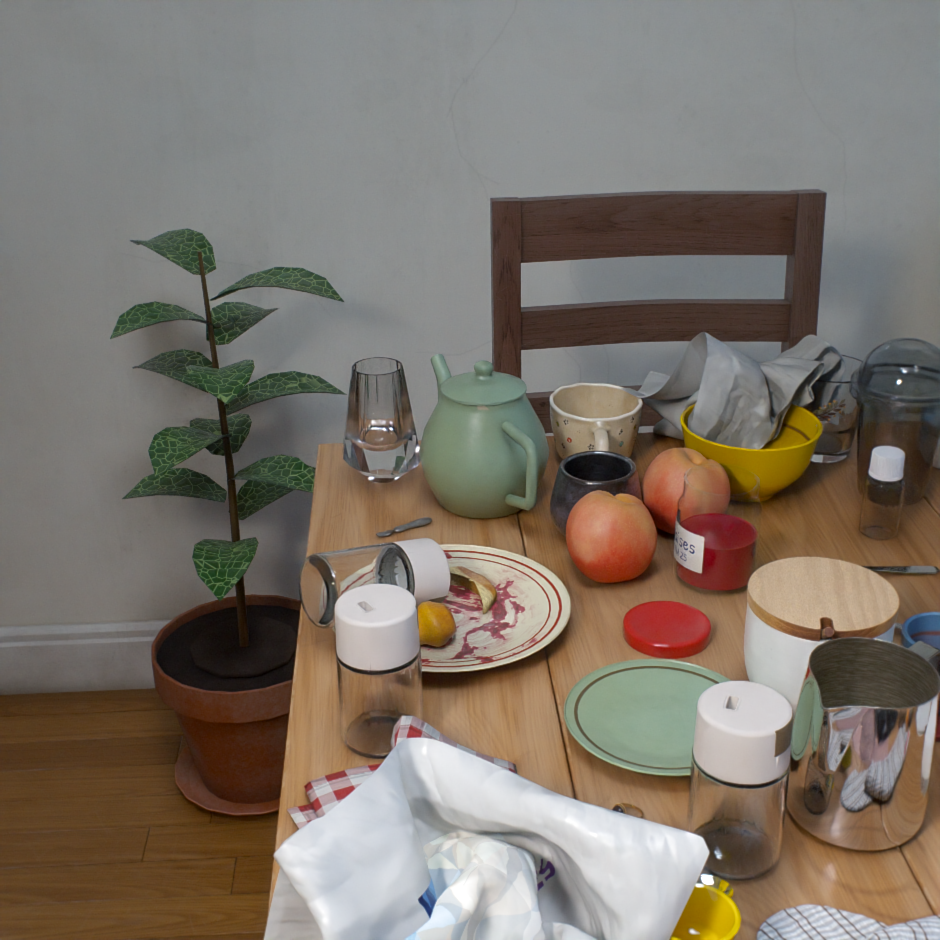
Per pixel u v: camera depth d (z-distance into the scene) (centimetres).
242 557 181.5
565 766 92.1
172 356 188.3
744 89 195.6
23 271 200.9
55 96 190.3
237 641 201.8
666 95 195.3
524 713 97.8
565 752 94.0
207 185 197.0
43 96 190.2
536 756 93.1
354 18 188.1
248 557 181.1
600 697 97.3
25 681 230.2
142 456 215.0
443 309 207.4
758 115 197.3
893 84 196.5
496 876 68.8
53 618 226.9
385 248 202.7
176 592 226.2
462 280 205.5
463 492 123.6
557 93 194.2
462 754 74.9
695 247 162.7
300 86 191.7
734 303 163.9
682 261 206.3
